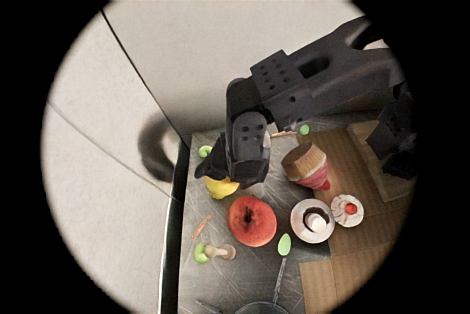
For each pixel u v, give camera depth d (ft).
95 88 0.572
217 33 0.720
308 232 0.673
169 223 1.000
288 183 0.908
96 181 0.542
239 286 0.685
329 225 0.665
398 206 0.716
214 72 0.886
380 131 0.675
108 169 0.605
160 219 0.910
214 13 0.648
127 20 0.632
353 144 0.955
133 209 0.710
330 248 0.697
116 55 0.692
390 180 0.744
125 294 0.543
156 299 0.720
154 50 0.763
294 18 0.668
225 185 0.797
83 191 0.483
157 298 0.730
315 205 0.705
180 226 1.138
